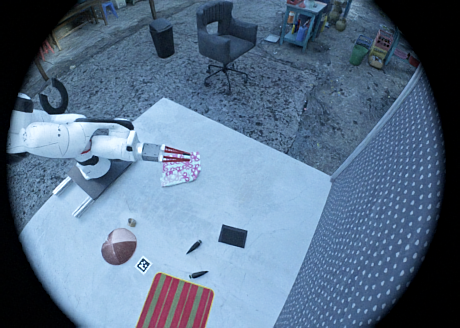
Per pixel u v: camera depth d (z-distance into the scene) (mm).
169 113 1332
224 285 775
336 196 857
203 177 1057
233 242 864
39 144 459
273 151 1161
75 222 901
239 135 1228
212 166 1097
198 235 888
